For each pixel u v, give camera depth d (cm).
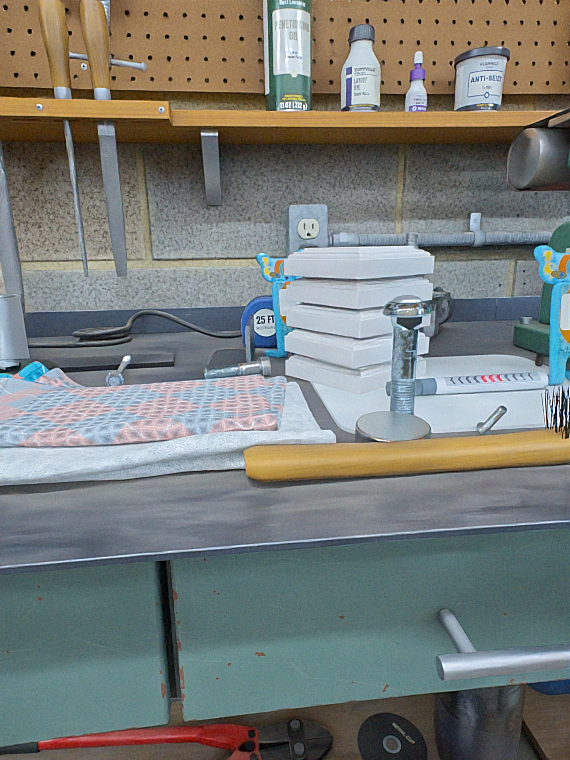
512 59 74.3
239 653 30.3
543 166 63.2
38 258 76.4
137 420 30.8
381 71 72.7
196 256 78.8
